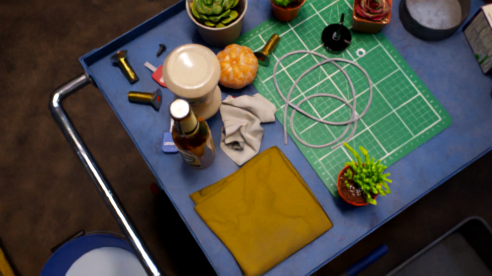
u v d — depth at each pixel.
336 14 0.919
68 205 1.665
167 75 0.710
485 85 0.884
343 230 0.824
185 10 0.928
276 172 0.842
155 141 0.866
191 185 0.846
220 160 0.856
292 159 0.855
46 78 1.778
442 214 1.643
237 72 0.835
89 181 1.684
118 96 0.887
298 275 0.807
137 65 0.901
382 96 0.879
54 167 1.698
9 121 1.740
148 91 0.889
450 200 1.654
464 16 0.892
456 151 0.855
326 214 0.830
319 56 0.897
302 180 0.844
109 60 0.904
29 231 1.645
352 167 0.793
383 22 0.865
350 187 0.787
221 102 0.870
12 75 1.783
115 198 0.834
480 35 0.863
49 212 1.660
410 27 0.899
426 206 1.650
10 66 1.791
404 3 0.891
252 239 0.815
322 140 0.860
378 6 0.856
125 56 0.886
